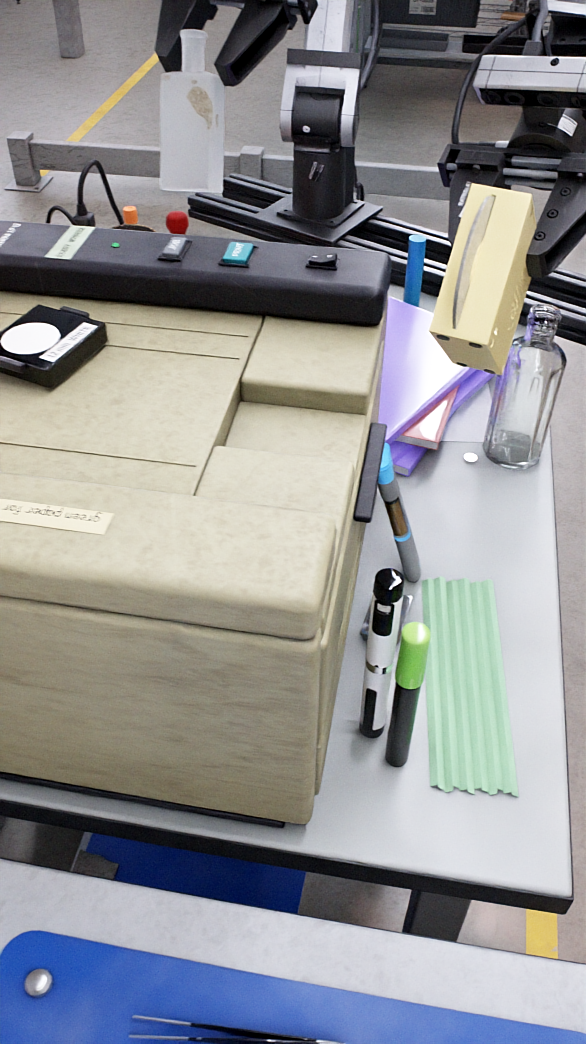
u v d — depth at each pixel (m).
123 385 0.596
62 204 3.386
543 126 0.630
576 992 0.501
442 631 0.693
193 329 0.646
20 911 0.534
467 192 0.649
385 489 0.657
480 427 0.890
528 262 0.614
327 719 0.560
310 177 1.111
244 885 1.223
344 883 1.456
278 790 0.536
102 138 3.899
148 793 0.569
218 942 0.522
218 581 0.423
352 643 0.689
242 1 0.759
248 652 0.445
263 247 0.676
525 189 3.516
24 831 1.518
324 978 0.507
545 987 0.503
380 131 3.975
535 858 0.561
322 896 1.440
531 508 0.803
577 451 2.293
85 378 0.602
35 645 0.476
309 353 0.625
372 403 0.629
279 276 0.642
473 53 4.050
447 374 0.893
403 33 4.197
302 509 0.507
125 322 0.655
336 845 0.567
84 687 0.495
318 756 0.543
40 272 0.665
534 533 0.780
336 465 0.535
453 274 0.569
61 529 0.448
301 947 0.520
